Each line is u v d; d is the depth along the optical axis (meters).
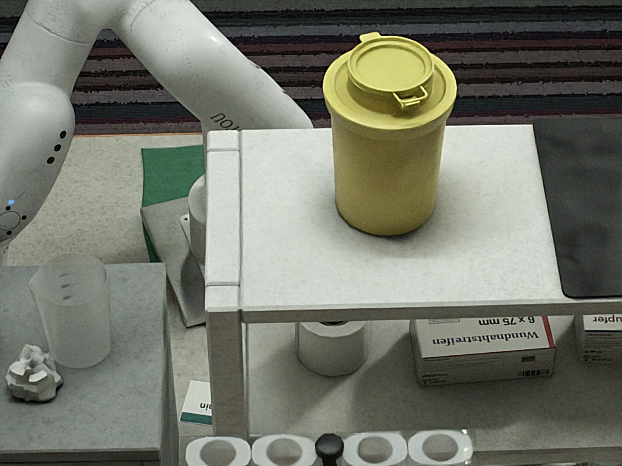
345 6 3.743
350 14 3.724
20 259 2.188
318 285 1.530
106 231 2.224
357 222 1.568
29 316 1.758
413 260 1.552
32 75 1.791
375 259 1.552
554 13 3.733
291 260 1.551
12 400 1.682
